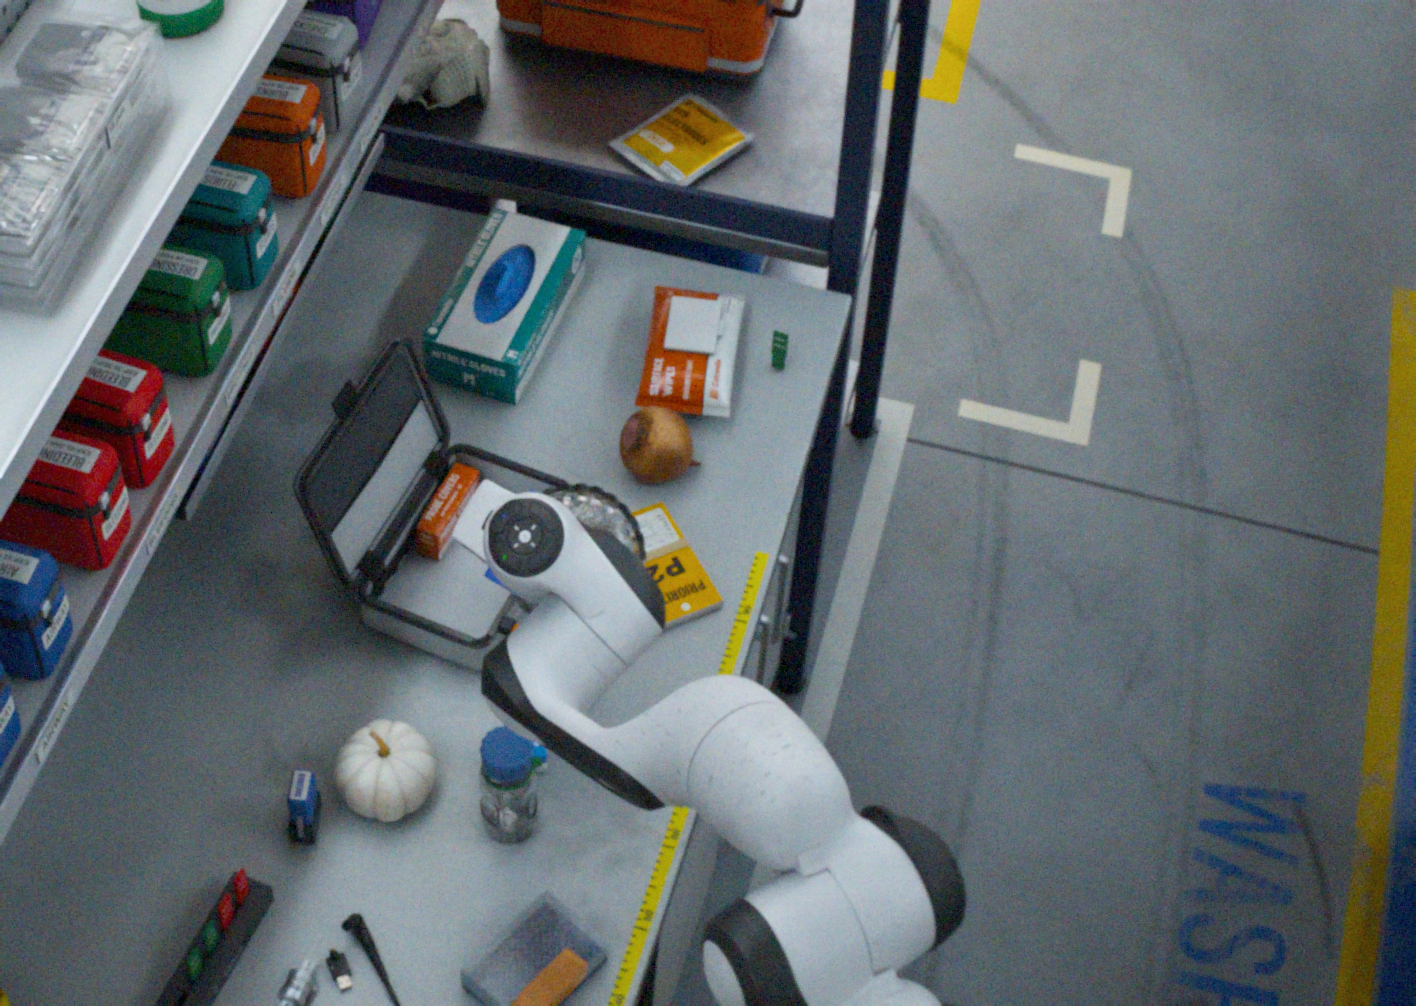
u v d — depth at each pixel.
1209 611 3.444
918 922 1.621
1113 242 4.017
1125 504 3.608
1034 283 3.965
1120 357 3.826
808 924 1.607
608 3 2.943
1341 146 4.139
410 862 2.275
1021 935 3.105
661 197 2.801
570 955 2.118
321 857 2.289
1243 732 3.285
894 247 3.429
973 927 3.125
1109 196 4.097
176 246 2.138
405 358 2.500
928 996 1.614
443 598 2.479
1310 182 4.078
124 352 2.182
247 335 2.220
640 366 2.699
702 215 2.796
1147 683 3.368
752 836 1.643
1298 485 3.593
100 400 2.016
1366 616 3.398
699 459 2.594
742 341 2.711
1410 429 3.645
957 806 3.264
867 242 3.341
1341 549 3.493
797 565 3.209
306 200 2.342
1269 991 2.984
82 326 1.794
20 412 1.738
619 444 2.571
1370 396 3.706
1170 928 3.078
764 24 2.906
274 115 2.257
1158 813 3.210
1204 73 4.314
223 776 2.367
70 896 2.284
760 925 1.611
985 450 3.717
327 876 2.274
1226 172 4.116
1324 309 3.855
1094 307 3.912
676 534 2.505
